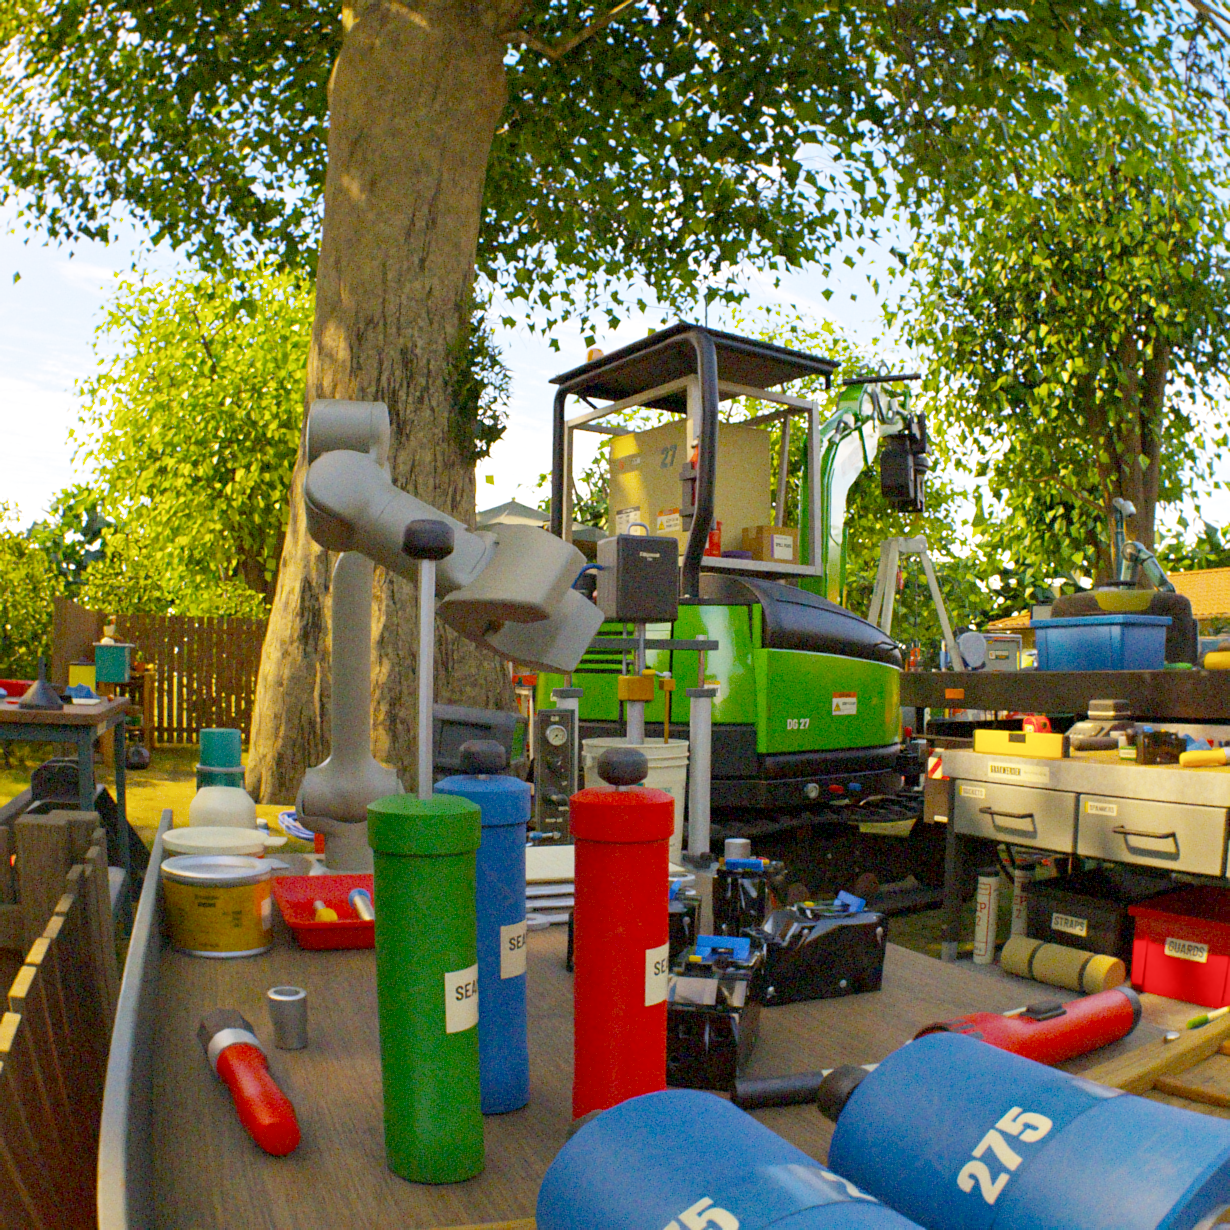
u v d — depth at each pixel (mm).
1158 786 1820
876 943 772
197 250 11511
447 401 7520
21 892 1337
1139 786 1867
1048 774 2113
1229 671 2234
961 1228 288
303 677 7065
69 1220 549
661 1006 510
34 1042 662
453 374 7660
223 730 1222
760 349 4131
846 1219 240
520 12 8770
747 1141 298
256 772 6960
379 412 895
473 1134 456
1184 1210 216
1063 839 2048
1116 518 4253
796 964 751
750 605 3733
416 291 7519
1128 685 2558
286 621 7182
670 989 615
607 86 8141
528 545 819
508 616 806
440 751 689
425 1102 445
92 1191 750
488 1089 536
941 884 4214
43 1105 629
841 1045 653
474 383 7893
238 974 768
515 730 727
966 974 802
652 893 507
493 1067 538
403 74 7454
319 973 794
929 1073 356
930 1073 356
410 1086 447
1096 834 1960
